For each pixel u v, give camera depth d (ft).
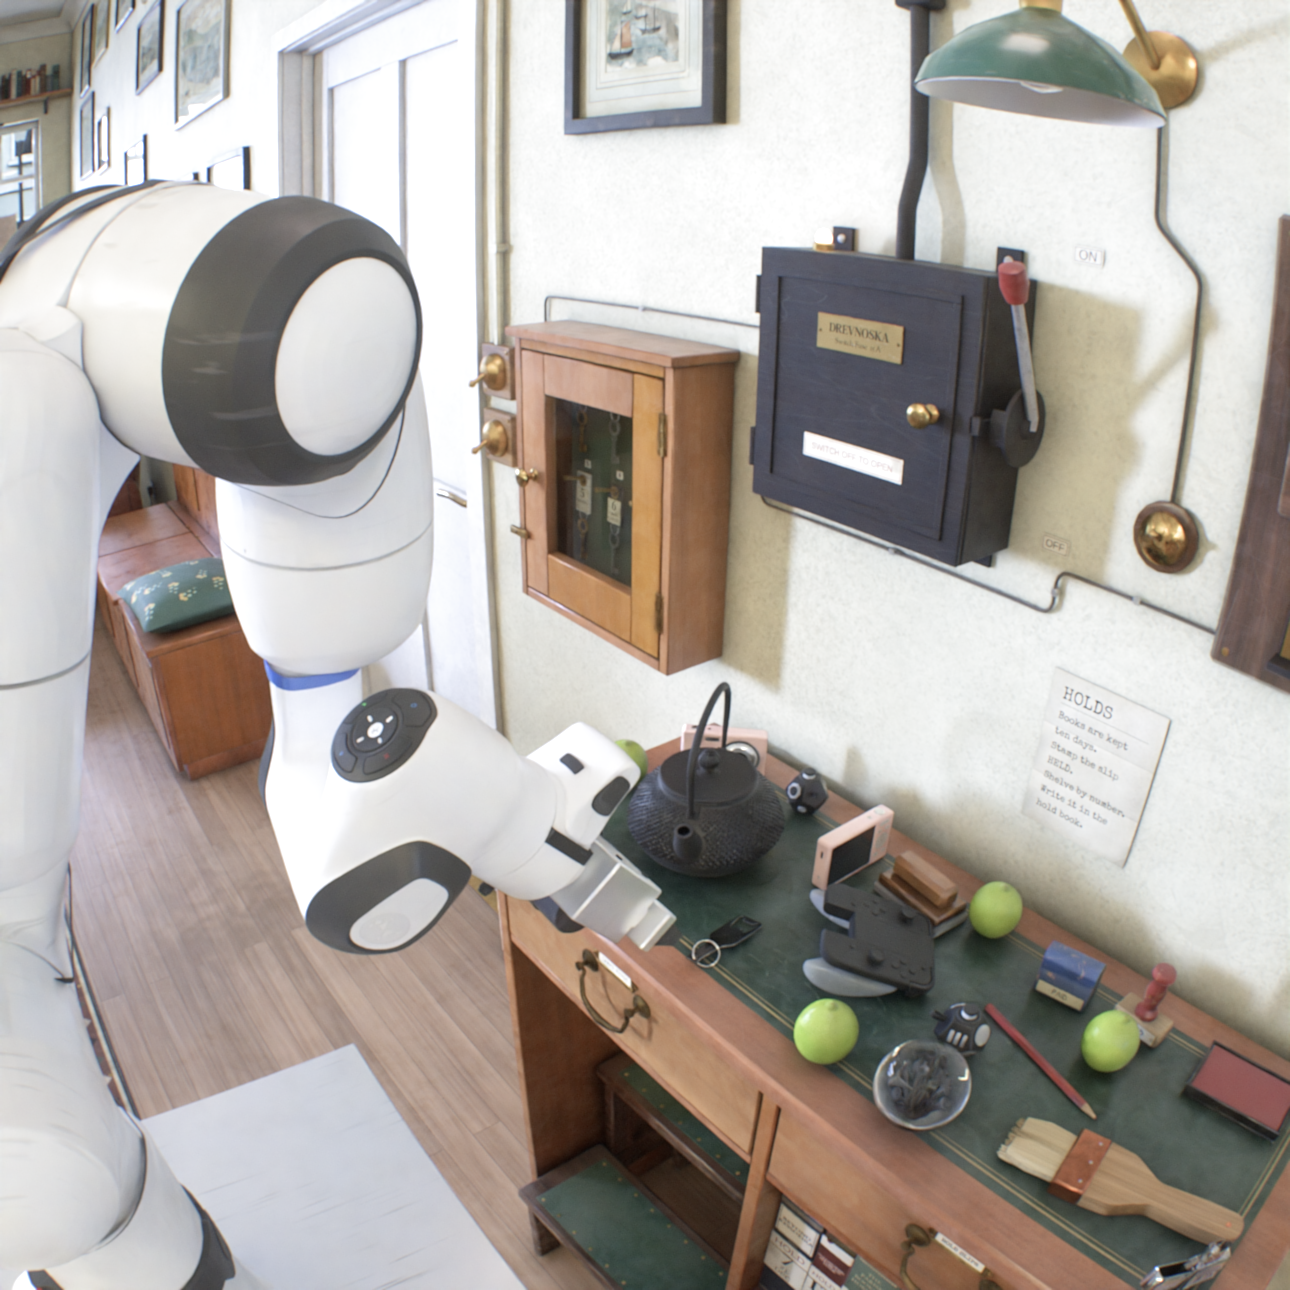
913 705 3.390
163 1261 1.296
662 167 3.574
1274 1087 2.171
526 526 4.559
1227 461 2.204
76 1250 0.891
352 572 1.422
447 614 7.010
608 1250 4.101
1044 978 2.668
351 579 1.427
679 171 3.509
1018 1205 2.019
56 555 0.901
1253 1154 2.011
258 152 7.187
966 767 3.262
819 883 3.187
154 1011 6.209
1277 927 2.361
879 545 3.290
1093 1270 1.800
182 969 6.639
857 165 2.862
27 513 0.849
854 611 3.499
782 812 3.321
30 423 0.829
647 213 3.730
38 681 0.926
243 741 9.182
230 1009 6.327
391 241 0.996
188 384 0.891
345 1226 1.960
